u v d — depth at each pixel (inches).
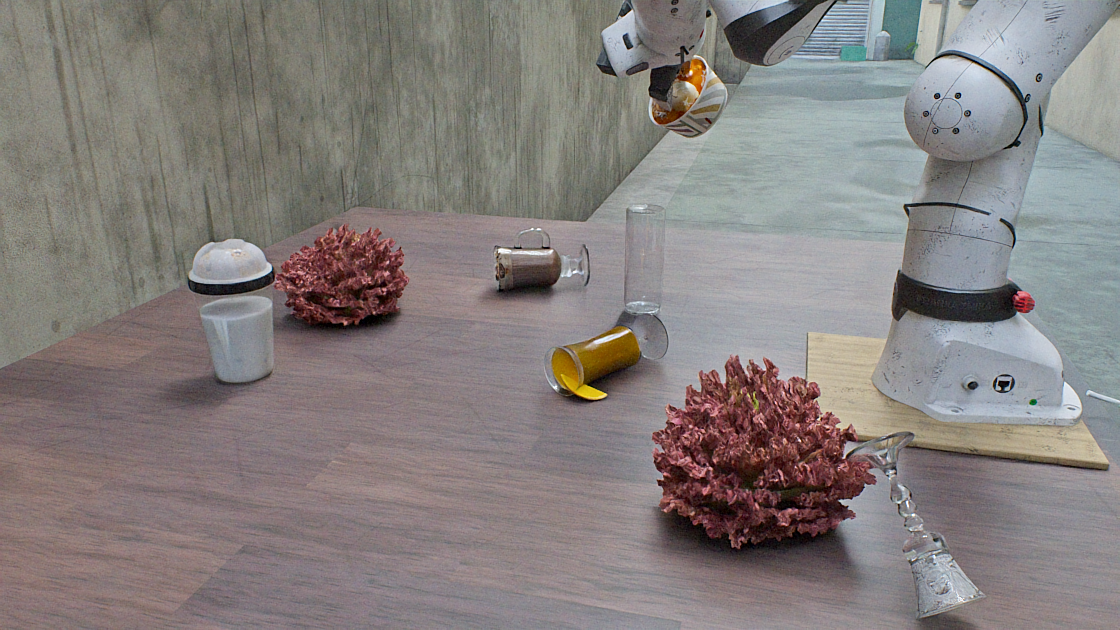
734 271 58.52
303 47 74.76
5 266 47.37
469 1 112.48
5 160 46.81
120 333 47.32
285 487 32.50
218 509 31.08
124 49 54.56
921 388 37.87
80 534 29.60
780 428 28.86
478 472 33.58
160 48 57.69
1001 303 36.70
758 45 37.87
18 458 34.46
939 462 34.43
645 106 265.26
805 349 45.51
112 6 53.29
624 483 32.85
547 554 28.64
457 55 109.96
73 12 50.43
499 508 31.21
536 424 37.38
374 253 47.71
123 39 54.40
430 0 100.28
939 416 37.06
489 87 122.96
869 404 38.56
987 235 35.60
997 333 36.81
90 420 37.58
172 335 47.07
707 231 68.58
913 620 25.65
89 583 27.13
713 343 46.26
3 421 37.46
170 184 59.76
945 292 36.60
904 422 36.93
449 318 49.72
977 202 35.79
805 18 37.26
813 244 65.05
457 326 48.52
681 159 269.90
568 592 26.81
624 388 40.87
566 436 36.37
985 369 37.07
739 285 55.66
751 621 25.59
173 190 60.11
